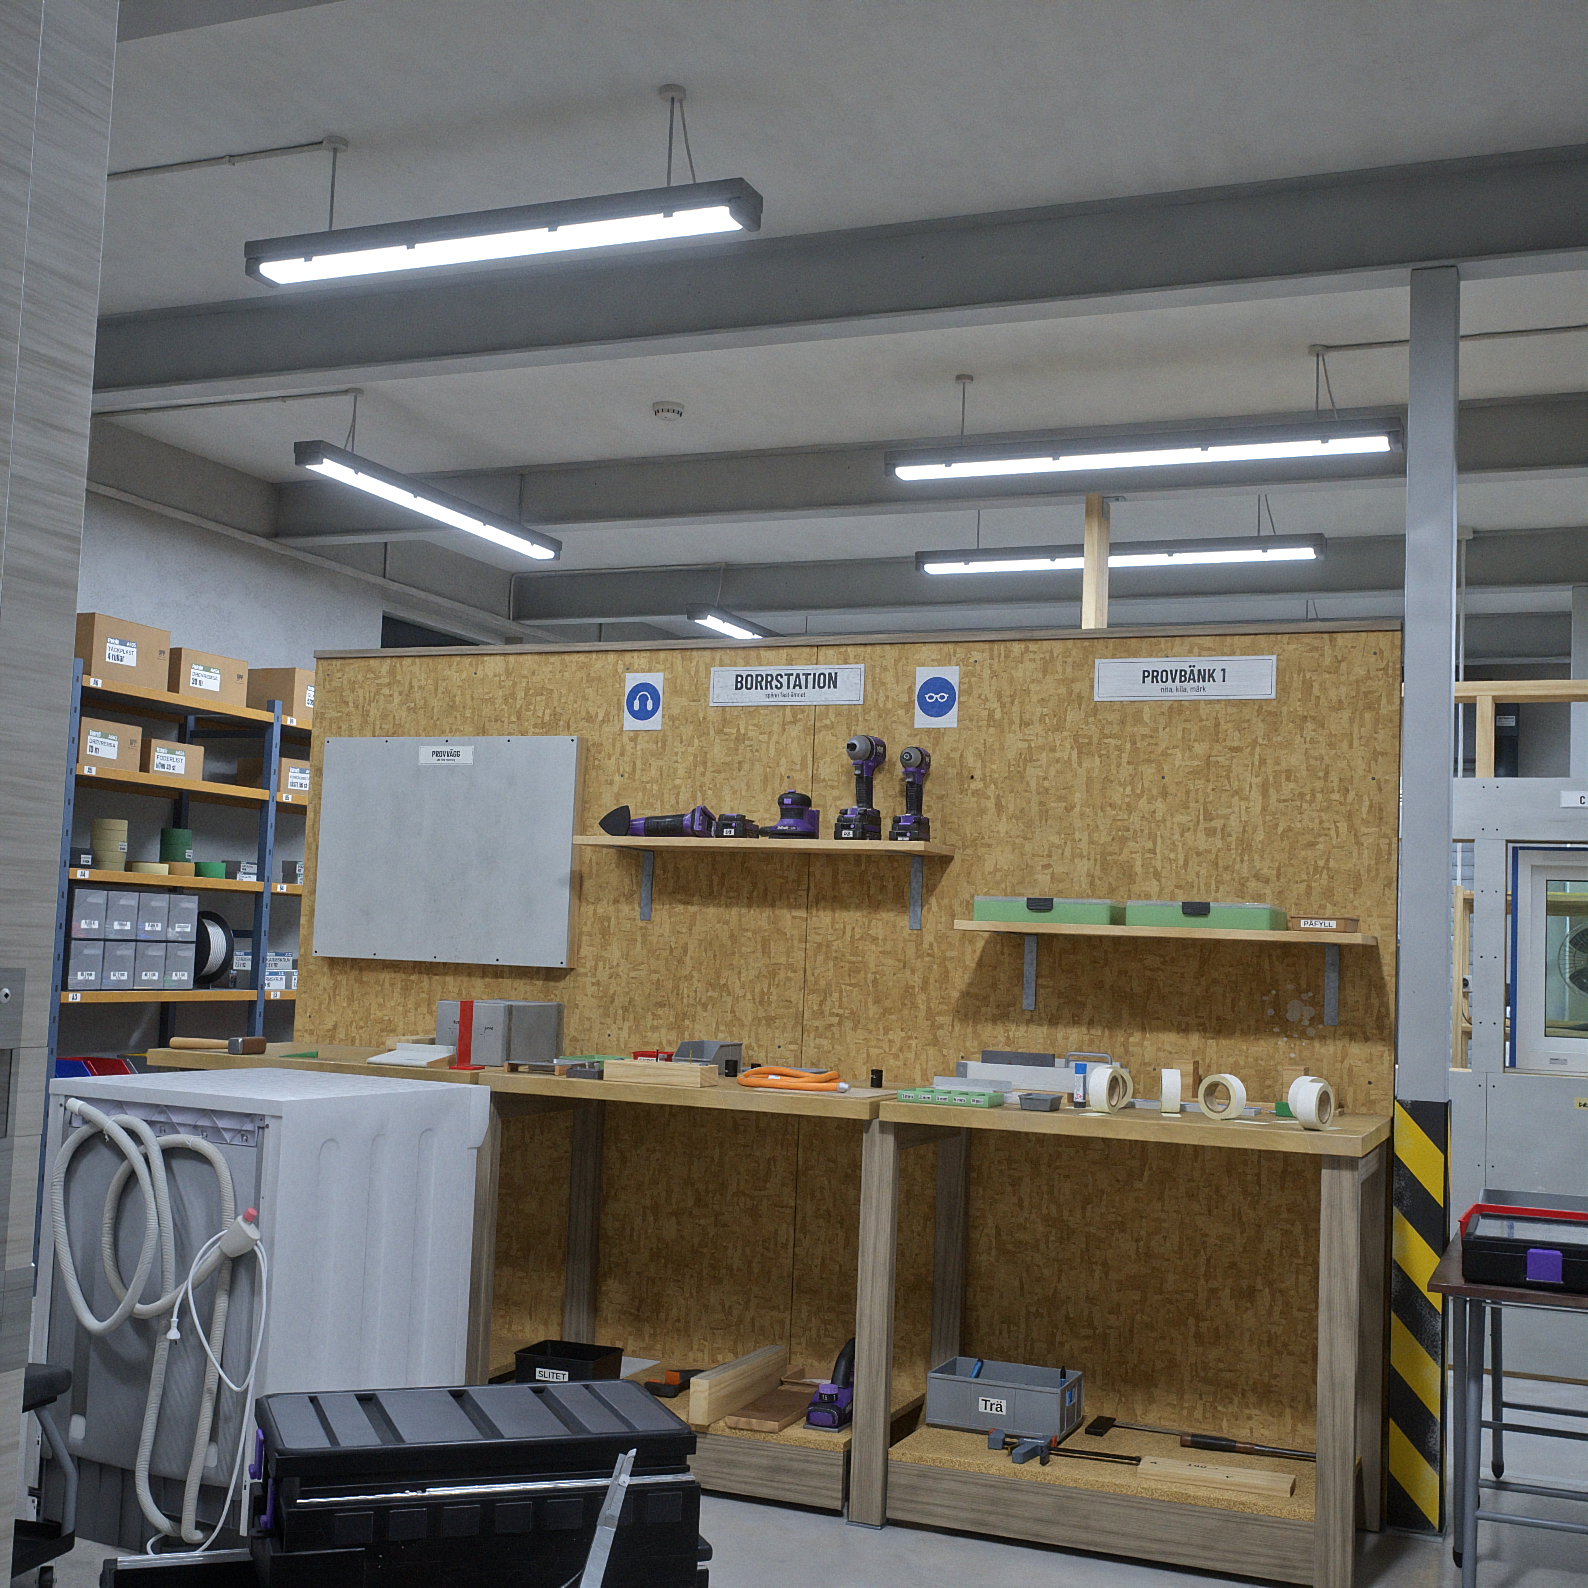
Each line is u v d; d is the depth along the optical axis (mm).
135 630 6526
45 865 844
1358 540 8023
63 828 6166
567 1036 4970
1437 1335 4067
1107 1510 3814
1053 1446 4034
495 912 5017
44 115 840
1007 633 4591
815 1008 4712
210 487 7470
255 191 4724
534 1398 2899
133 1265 3686
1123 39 3768
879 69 3938
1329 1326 3663
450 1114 3997
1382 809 4236
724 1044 4657
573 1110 4945
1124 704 4479
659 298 5069
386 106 4208
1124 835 4453
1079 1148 4432
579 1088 4291
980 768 4601
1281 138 4189
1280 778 4327
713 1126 4790
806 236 4855
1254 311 5303
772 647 4839
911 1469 3975
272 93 4165
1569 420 5968
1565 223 4208
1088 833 4486
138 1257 3682
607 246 5003
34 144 835
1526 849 5895
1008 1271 4472
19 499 829
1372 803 4246
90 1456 3699
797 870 4762
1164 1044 4377
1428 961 4144
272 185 4681
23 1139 834
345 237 4297
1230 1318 4270
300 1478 2564
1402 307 5224
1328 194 4413
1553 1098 5735
